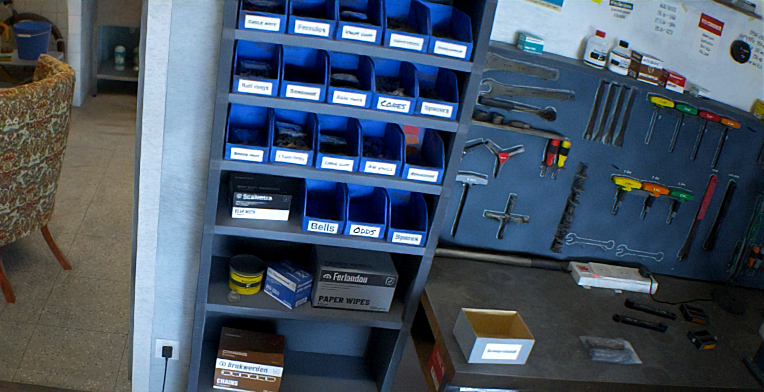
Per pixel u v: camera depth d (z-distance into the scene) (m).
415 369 2.237
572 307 1.722
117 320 2.906
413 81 1.497
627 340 1.600
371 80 1.484
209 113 1.816
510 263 1.886
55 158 2.870
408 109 1.488
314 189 1.843
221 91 1.497
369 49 1.416
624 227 1.851
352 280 1.785
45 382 2.534
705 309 1.775
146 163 1.898
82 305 2.979
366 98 1.486
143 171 1.912
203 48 1.718
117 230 3.578
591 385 1.452
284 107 1.508
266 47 1.632
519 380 1.456
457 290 1.751
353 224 1.679
